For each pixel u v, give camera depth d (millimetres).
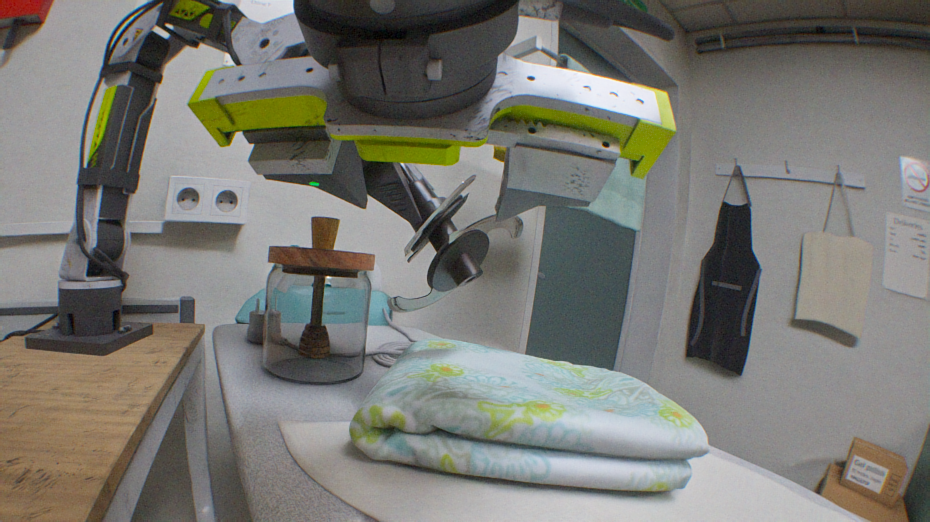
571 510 188
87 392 271
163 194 593
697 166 1453
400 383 232
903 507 577
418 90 85
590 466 198
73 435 202
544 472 199
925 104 409
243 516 830
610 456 202
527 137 122
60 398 246
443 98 102
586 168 129
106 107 318
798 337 1132
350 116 114
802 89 905
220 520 802
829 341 1011
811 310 1043
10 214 433
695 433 191
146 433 270
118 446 206
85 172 331
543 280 1395
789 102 981
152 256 613
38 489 141
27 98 379
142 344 442
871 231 800
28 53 341
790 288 1151
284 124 141
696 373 1556
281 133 146
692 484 220
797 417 1131
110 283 402
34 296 500
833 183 901
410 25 75
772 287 1222
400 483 202
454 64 85
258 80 121
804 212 1050
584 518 182
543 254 1364
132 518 688
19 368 282
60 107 428
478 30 76
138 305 610
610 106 109
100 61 438
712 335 1450
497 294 1046
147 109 366
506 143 127
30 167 432
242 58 280
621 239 1596
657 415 208
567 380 311
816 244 993
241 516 828
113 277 414
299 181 173
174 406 385
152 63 340
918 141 504
